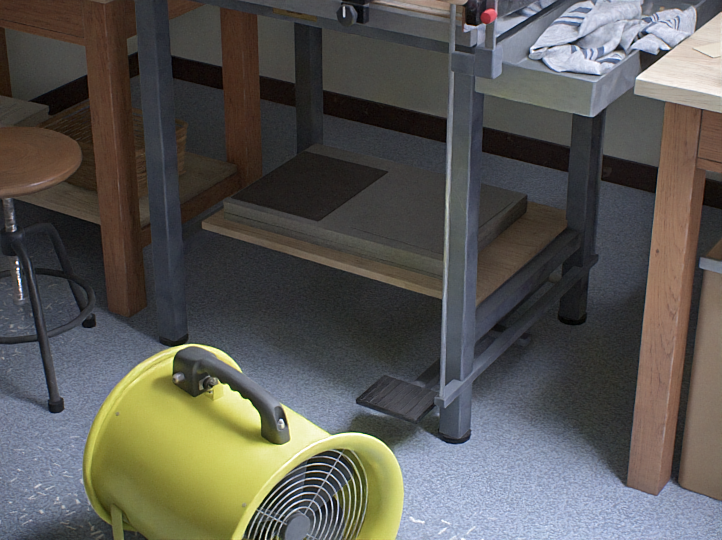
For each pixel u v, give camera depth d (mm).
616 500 2850
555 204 4004
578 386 3207
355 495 2467
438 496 2863
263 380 3230
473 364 3001
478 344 3188
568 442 3022
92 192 3602
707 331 2711
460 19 2575
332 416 3107
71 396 3174
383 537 2486
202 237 3349
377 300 3541
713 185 3959
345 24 2621
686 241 2605
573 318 3432
